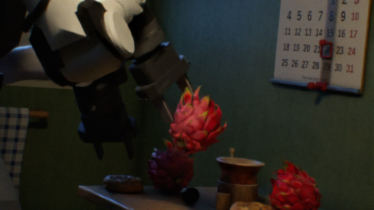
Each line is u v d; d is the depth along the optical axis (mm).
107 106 1838
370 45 1889
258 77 2246
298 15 2102
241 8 2331
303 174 1829
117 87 1847
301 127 2081
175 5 2643
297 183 1794
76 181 2714
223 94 2384
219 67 2410
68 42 1388
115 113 1874
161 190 2055
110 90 1826
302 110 2081
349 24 1941
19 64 1822
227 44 2381
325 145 2001
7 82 1853
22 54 1823
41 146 2655
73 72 1435
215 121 1723
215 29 2438
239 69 2324
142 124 2786
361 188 1889
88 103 1829
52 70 1421
